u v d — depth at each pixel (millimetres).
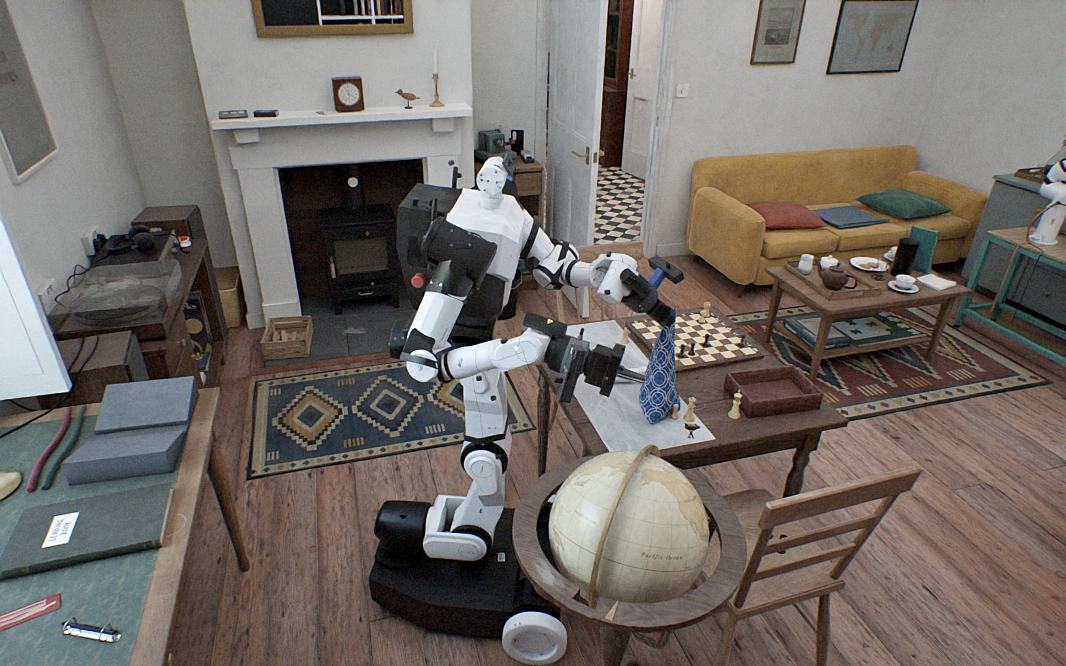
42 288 2403
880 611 2264
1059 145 4193
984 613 2262
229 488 2216
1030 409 3319
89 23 3324
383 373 3563
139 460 1706
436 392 3410
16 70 2444
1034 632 2200
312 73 3453
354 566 2422
